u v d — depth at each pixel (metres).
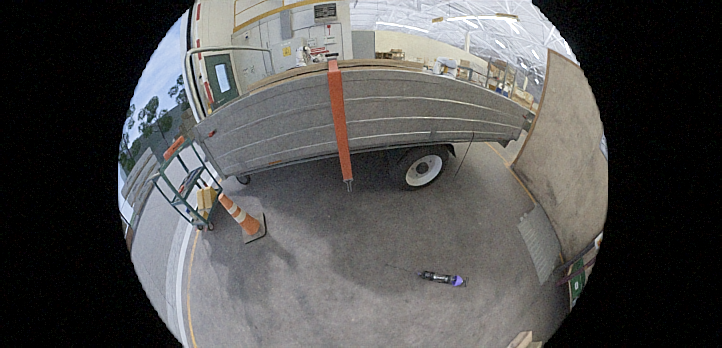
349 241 0.950
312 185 1.336
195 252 0.664
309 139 0.596
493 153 1.682
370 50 2.238
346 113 0.548
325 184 1.340
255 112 0.437
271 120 0.486
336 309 0.617
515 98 3.120
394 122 0.617
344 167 0.746
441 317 0.513
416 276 0.746
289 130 0.541
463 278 0.670
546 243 0.520
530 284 0.380
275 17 1.146
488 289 0.549
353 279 0.761
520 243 0.699
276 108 0.458
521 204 0.985
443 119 0.635
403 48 6.382
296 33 1.622
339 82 0.446
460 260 0.768
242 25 0.925
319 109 0.511
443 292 0.636
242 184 1.383
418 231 0.974
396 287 0.709
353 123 0.584
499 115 0.645
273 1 1.547
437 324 0.484
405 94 0.524
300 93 0.445
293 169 1.519
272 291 0.650
